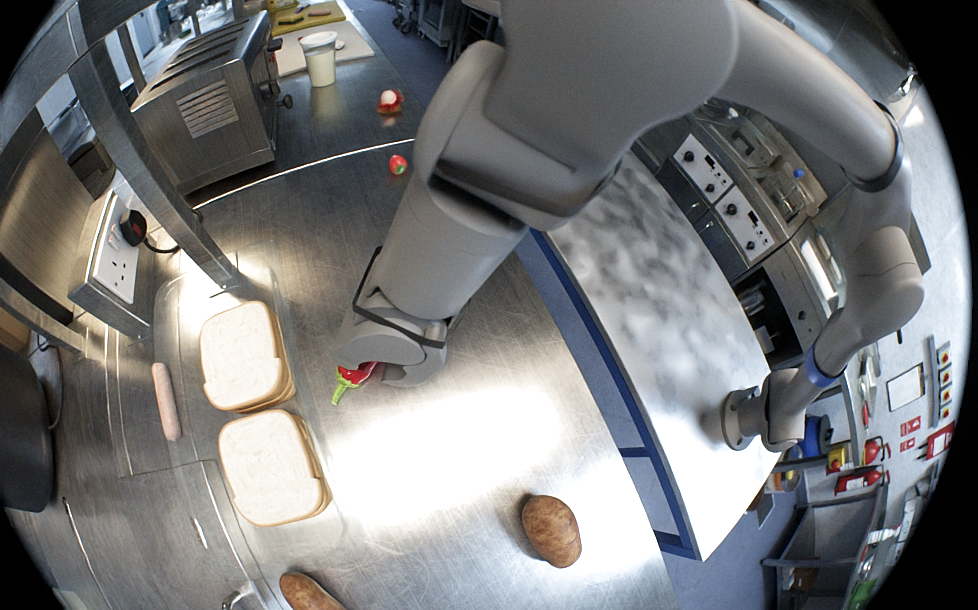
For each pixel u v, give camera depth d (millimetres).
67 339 212
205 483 226
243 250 388
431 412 341
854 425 433
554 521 257
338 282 391
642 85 59
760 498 959
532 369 380
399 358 218
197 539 190
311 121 526
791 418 239
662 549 353
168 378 282
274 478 236
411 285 168
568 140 91
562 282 465
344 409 327
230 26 353
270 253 393
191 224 263
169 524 185
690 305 446
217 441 277
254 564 215
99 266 199
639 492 1123
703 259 502
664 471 341
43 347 206
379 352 215
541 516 264
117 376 264
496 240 138
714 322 441
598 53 56
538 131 93
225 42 306
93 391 236
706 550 269
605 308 414
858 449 384
